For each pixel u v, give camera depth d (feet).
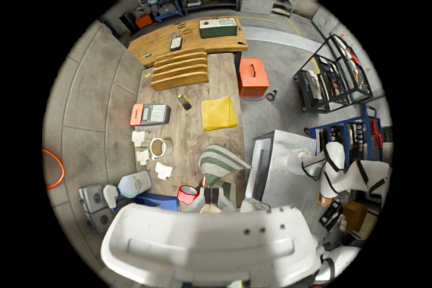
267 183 2.238
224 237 0.246
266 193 2.236
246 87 3.429
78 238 0.369
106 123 1.123
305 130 3.962
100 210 0.754
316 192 3.986
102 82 0.925
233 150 1.658
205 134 1.686
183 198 1.399
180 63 1.452
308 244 0.183
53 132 0.344
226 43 1.681
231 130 1.663
